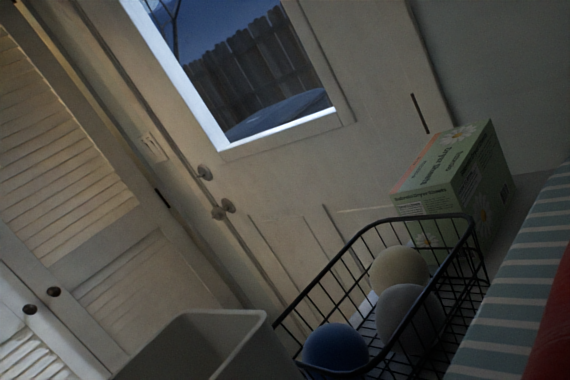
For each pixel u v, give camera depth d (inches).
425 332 16.59
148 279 69.09
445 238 21.59
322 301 66.84
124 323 66.43
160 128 60.98
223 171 59.61
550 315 11.33
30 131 59.64
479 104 34.01
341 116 42.00
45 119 61.11
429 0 31.40
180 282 72.81
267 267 69.68
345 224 52.29
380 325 17.19
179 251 72.36
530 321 11.99
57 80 61.64
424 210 21.16
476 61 32.18
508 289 13.40
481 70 32.37
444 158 22.09
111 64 57.28
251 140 51.87
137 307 68.03
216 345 15.52
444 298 20.18
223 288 77.43
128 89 58.68
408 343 16.68
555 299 11.72
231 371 11.42
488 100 33.44
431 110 35.88
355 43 36.83
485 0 29.45
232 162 57.14
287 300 72.94
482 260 18.28
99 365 63.55
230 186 60.96
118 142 66.80
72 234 62.24
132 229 67.58
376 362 13.68
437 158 22.53
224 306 77.41
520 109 32.56
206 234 73.91
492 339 12.08
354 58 37.75
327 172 48.30
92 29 55.68
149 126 61.50
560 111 31.14
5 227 56.84
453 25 31.53
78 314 62.04
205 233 73.88
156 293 69.98
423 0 31.62
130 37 52.88
